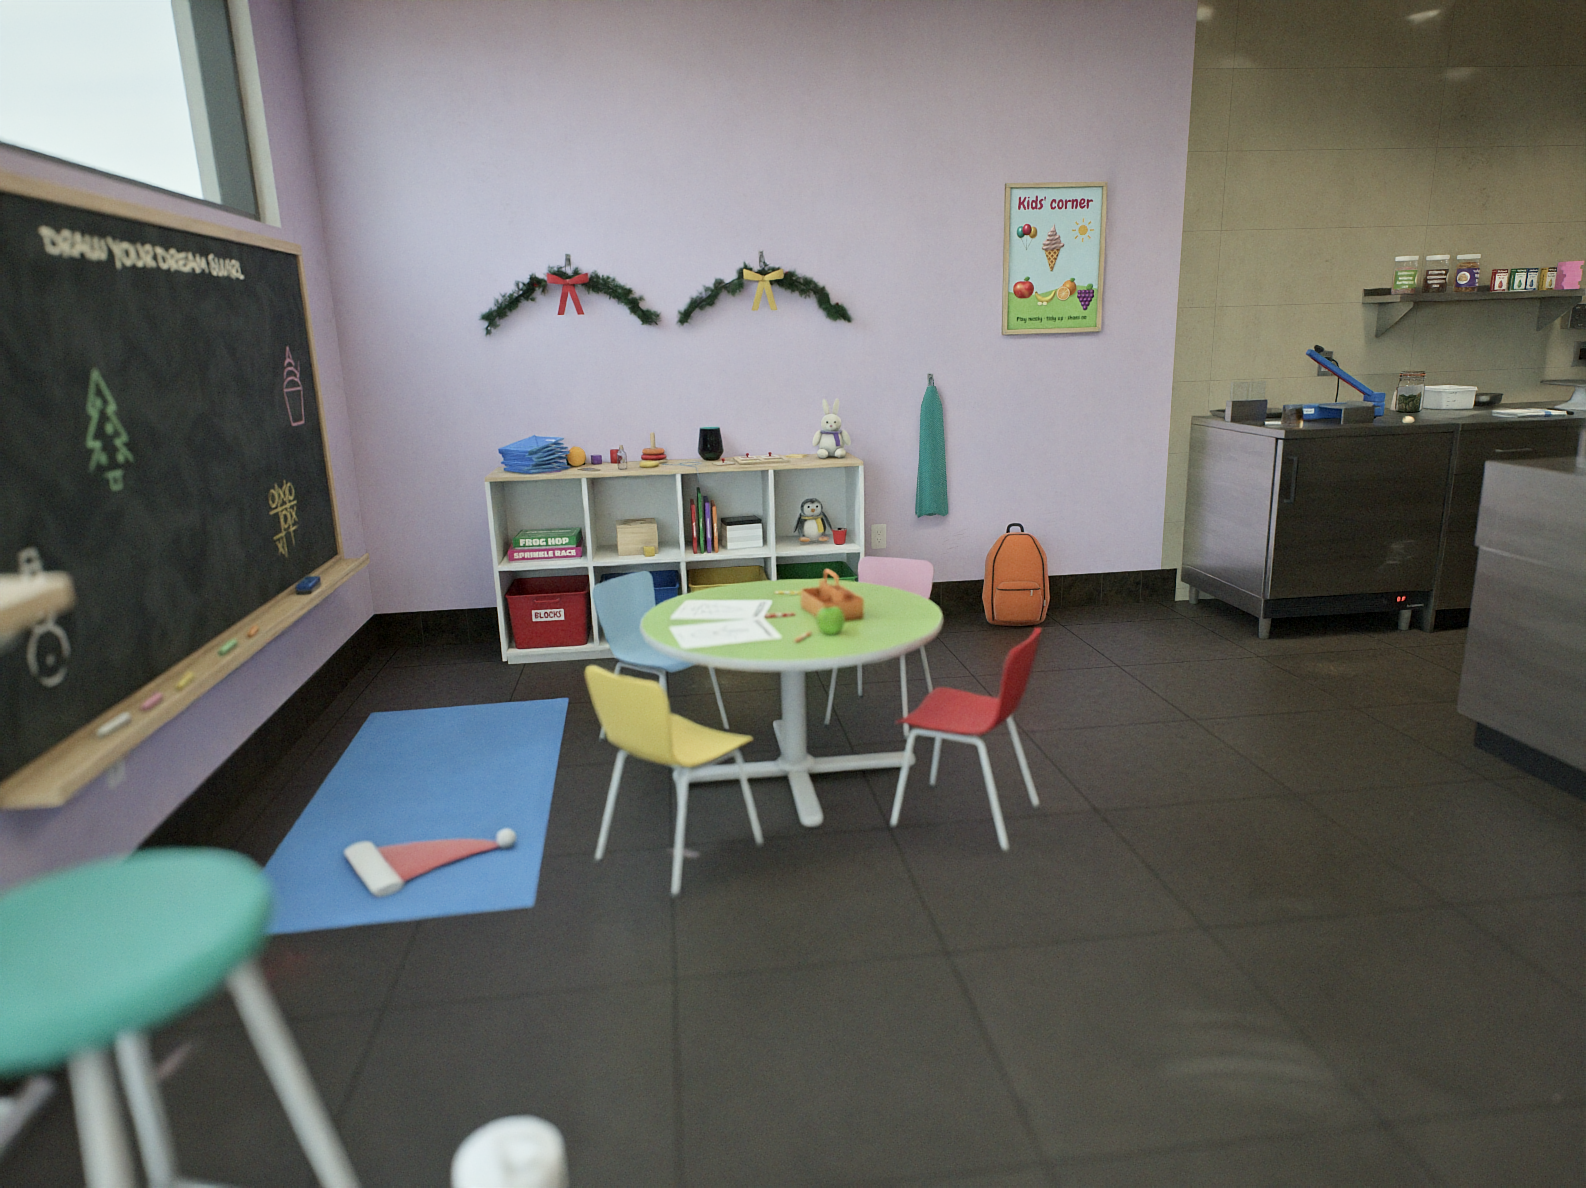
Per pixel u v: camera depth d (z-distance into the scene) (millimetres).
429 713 3817
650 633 2947
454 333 4398
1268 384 4905
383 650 4651
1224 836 2778
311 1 4047
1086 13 4411
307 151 4112
